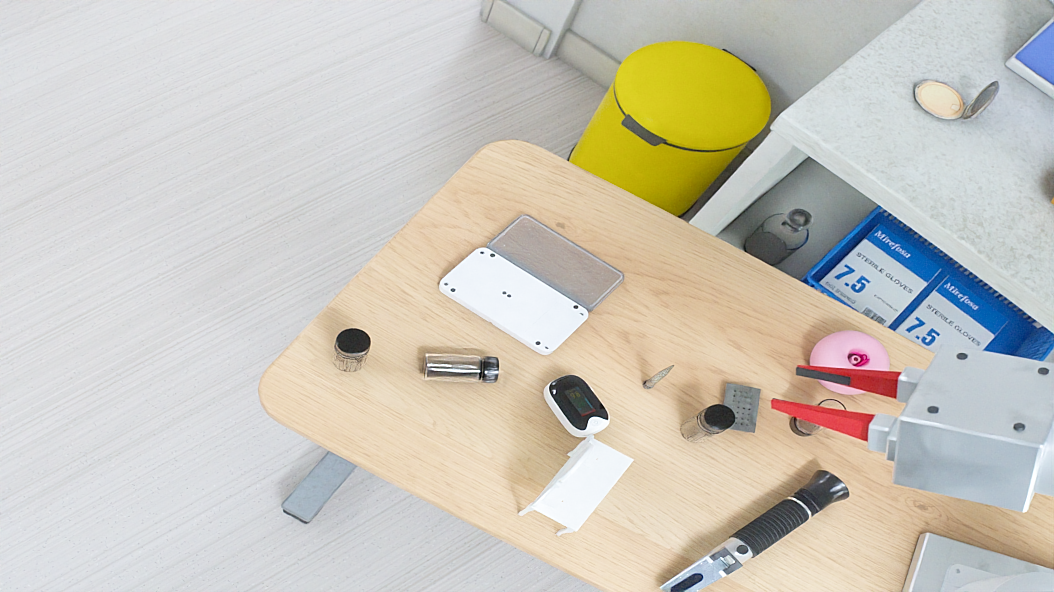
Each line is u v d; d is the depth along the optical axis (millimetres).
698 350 1009
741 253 1062
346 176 1970
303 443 1749
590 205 1054
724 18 1801
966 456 546
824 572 938
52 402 1698
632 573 908
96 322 1768
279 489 1710
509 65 2142
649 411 974
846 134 1095
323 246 1903
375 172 1984
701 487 952
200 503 1676
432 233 1010
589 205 1053
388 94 2061
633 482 943
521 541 903
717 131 1704
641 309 1016
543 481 929
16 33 1975
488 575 1712
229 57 2035
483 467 925
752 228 1703
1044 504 1007
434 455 922
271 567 1654
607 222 1049
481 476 921
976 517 988
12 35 1971
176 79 1993
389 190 1973
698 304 1029
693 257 1050
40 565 1585
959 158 1112
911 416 551
